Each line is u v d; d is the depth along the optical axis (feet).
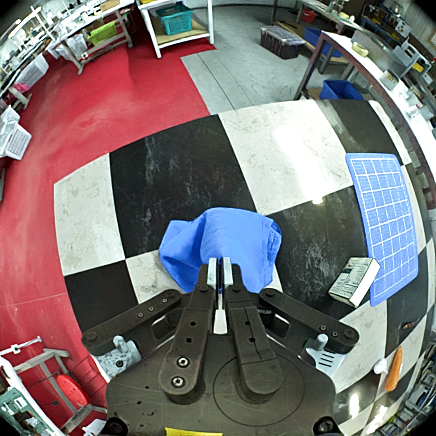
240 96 4.314
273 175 1.315
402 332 0.974
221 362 0.170
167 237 1.226
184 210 1.295
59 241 1.293
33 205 4.069
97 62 5.208
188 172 1.342
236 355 0.179
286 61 4.628
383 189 1.256
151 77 4.625
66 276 1.237
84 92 4.792
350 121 1.396
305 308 0.245
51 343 3.265
